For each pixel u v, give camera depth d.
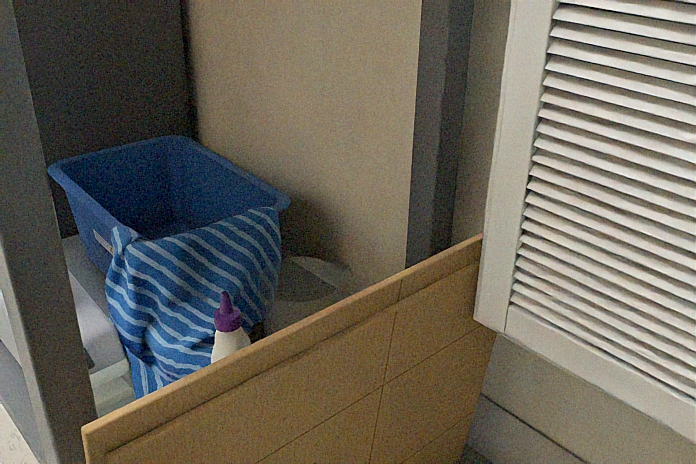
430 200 0.790
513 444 0.908
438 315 0.701
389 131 0.909
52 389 0.537
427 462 0.877
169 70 1.208
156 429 0.497
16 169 0.456
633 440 0.764
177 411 0.507
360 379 0.654
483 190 0.818
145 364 0.836
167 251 0.843
